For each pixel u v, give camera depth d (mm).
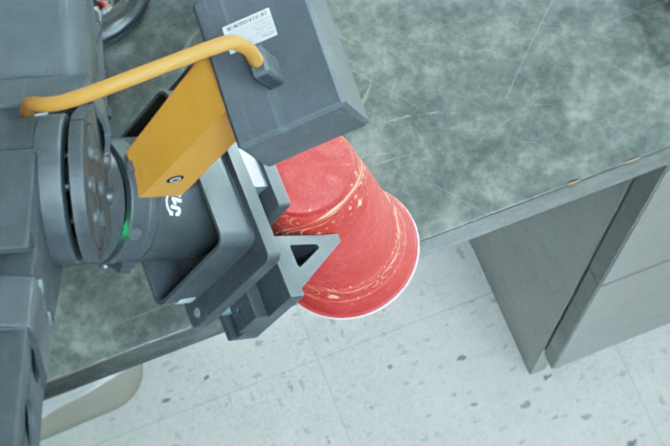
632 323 1463
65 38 620
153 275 713
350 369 1633
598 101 938
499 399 1623
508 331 1649
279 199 693
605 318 1385
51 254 558
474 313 1656
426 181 919
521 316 1565
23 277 515
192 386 1626
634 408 1621
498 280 1611
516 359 1638
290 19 587
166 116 633
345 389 1626
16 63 619
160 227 670
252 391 1625
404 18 956
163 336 885
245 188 685
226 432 1609
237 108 586
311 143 601
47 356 520
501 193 917
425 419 1615
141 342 884
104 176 607
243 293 696
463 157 925
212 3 600
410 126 931
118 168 657
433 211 912
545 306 1447
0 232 517
